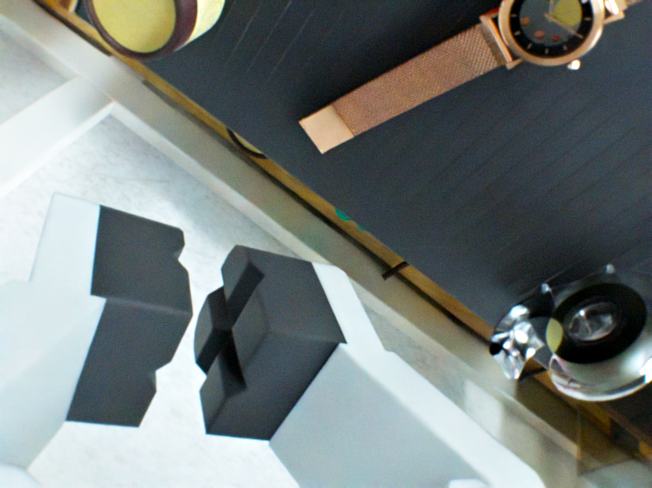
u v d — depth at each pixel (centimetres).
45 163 36.3
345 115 26.5
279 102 27.9
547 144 24.6
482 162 26.4
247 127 29.7
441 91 24.1
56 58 40.1
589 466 53.4
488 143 25.7
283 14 24.6
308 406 5.6
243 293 5.9
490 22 21.3
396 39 23.8
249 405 5.6
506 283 31.0
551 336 27.0
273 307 5.3
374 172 29.0
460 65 23.0
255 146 30.4
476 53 22.4
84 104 39.1
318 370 5.5
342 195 30.7
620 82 21.6
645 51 20.4
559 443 52.2
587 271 28.6
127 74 43.5
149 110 42.8
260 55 26.4
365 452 5.2
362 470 5.2
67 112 37.8
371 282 47.0
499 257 29.9
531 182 26.2
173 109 44.5
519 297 31.4
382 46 24.2
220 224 42.9
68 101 38.3
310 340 5.2
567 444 51.9
